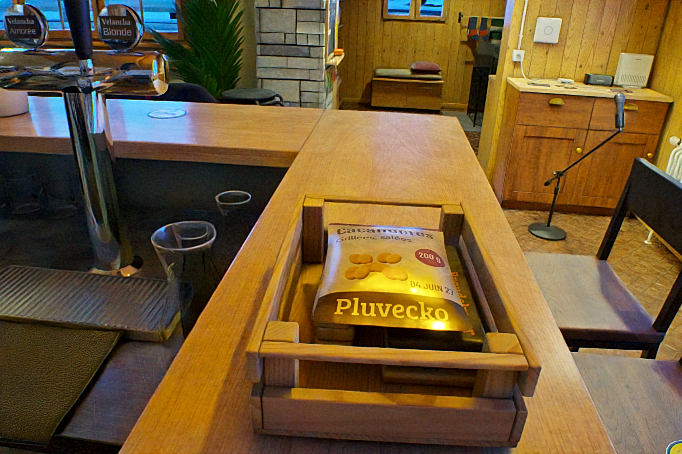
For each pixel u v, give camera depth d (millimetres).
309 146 1008
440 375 379
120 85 770
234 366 415
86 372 685
